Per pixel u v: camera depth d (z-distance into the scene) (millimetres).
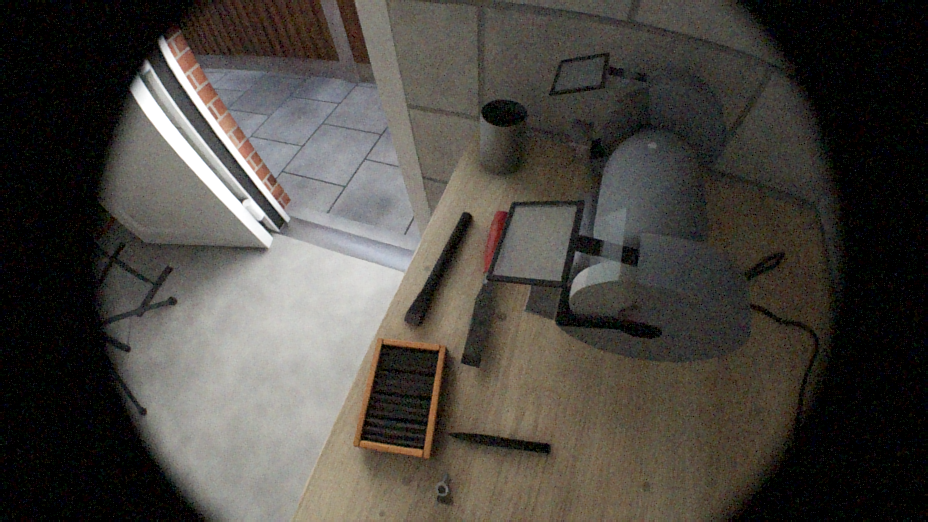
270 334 1372
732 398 386
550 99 581
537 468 361
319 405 1224
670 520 322
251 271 1534
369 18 544
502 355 429
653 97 386
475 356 413
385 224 1650
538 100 591
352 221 1666
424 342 440
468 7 486
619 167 378
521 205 317
